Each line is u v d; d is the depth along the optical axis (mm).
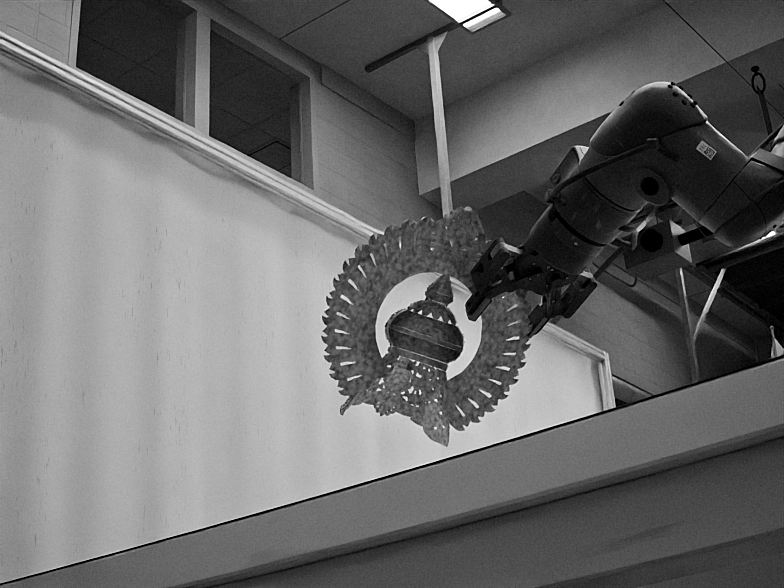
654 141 1308
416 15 9437
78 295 1686
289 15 9345
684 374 13514
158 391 1744
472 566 586
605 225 1389
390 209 10057
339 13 9362
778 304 13989
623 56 9544
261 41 9404
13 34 7454
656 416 539
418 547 608
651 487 541
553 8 9441
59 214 1698
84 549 1560
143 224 1826
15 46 1694
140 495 1665
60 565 1526
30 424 1552
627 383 10370
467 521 594
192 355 1827
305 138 9567
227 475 1810
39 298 1625
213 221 1953
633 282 13193
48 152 1713
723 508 518
